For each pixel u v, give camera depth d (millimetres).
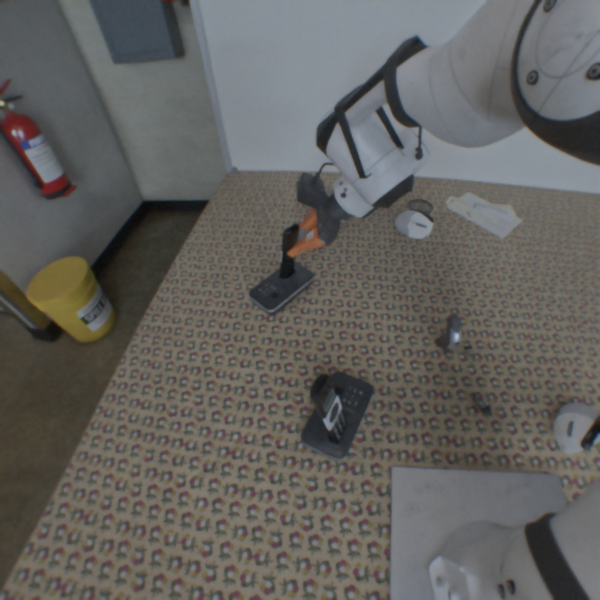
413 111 320
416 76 294
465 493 482
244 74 973
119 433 581
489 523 432
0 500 1102
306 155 1168
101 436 576
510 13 194
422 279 817
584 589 143
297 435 574
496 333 696
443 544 436
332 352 689
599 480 181
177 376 663
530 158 1036
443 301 766
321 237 631
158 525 476
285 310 770
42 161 1306
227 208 1070
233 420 597
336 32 853
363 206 604
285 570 433
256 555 447
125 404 621
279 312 767
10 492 1121
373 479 516
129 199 2176
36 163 1294
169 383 652
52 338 1606
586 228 938
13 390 1423
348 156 478
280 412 605
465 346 679
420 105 304
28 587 420
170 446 564
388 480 513
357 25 832
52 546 454
